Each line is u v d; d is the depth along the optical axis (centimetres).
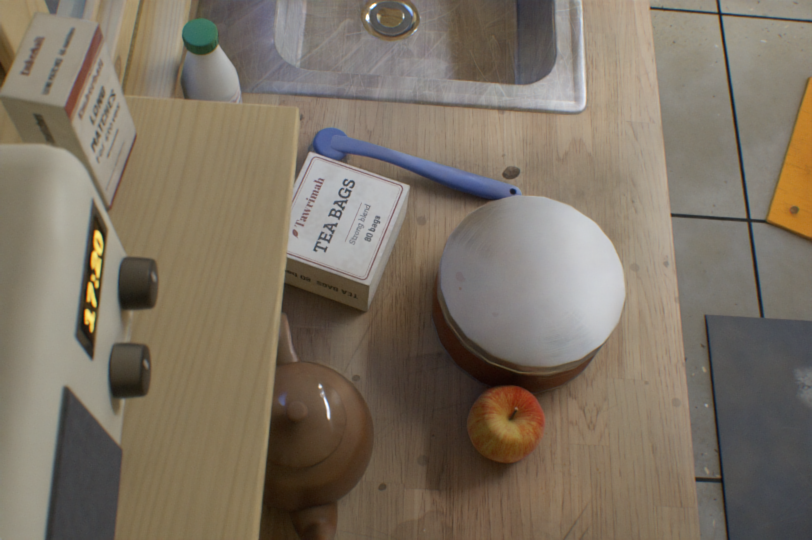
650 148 111.3
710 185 215.3
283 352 87.1
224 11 116.1
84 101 48.4
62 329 37.7
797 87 229.0
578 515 92.3
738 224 211.3
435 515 91.5
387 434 94.7
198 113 59.2
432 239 104.5
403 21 138.7
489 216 96.0
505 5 141.2
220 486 49.3
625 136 111.9
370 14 138.9
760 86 228.5
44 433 35.6
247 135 58.7
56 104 46.0
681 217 211.2
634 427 96.5
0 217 38.3
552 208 96.8
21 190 38.8
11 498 33.8
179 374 51.8
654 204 108.1
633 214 107.3
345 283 95.3
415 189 107.1
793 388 193.8
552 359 89.7
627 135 111.9
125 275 46.7
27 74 46.7
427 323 100.1
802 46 234.7
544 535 91.3
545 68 120.3
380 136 109.9
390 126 110.5
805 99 226.1
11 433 34.7
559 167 109.4
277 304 54.0
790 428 190.0
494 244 94.6
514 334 90.6
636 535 91.7
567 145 110.8
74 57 47.3
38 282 37.4
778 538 180.3
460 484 92.9
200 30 90.4
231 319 53.4
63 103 46.1
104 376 43.9
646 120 113.0
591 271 94.0
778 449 188.0
